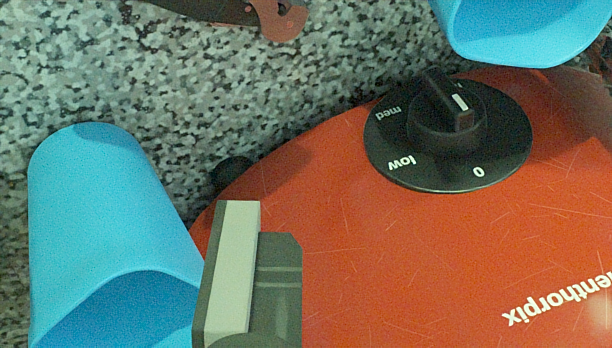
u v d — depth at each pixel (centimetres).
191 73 37.1
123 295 36.3
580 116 38.1
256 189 38.5
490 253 32.5
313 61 39.0
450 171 35.5
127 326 35.4
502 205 34.0
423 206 34.7
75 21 33.5
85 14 33.4
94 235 30.6
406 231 34.0
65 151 34.8
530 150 35.9
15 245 40.1
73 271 30.1
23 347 45.1
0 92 34.4
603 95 40.4
